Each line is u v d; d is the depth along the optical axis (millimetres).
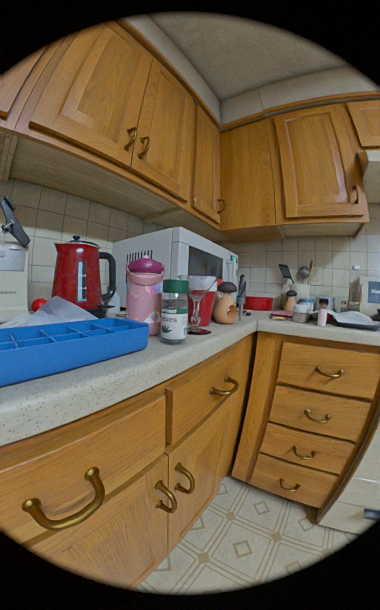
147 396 258
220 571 299
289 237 1070
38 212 542
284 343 573
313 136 654
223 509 582
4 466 91
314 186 702
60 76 250
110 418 194
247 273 1258
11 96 191
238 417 682
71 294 438
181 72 593
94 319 301
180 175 702
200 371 355
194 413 335
